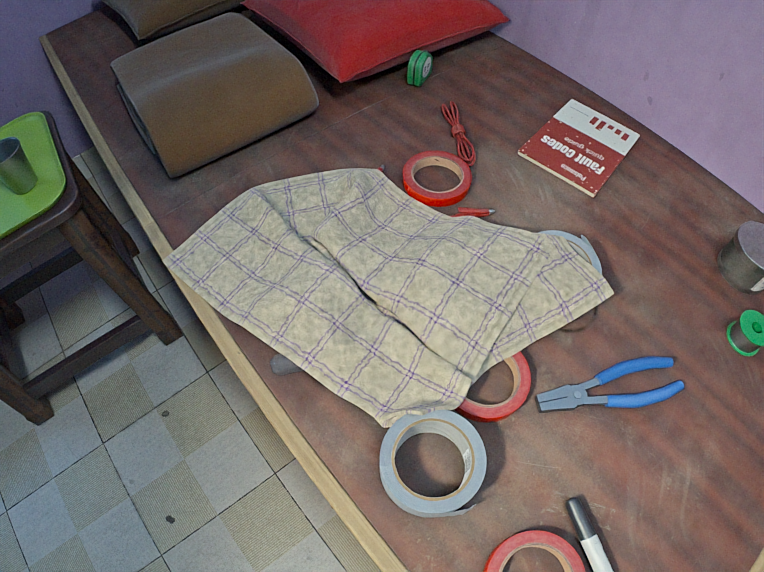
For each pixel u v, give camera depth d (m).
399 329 0.572
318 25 0.814
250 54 0.760
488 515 0.485
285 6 0.862
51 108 1.239
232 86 0.731
